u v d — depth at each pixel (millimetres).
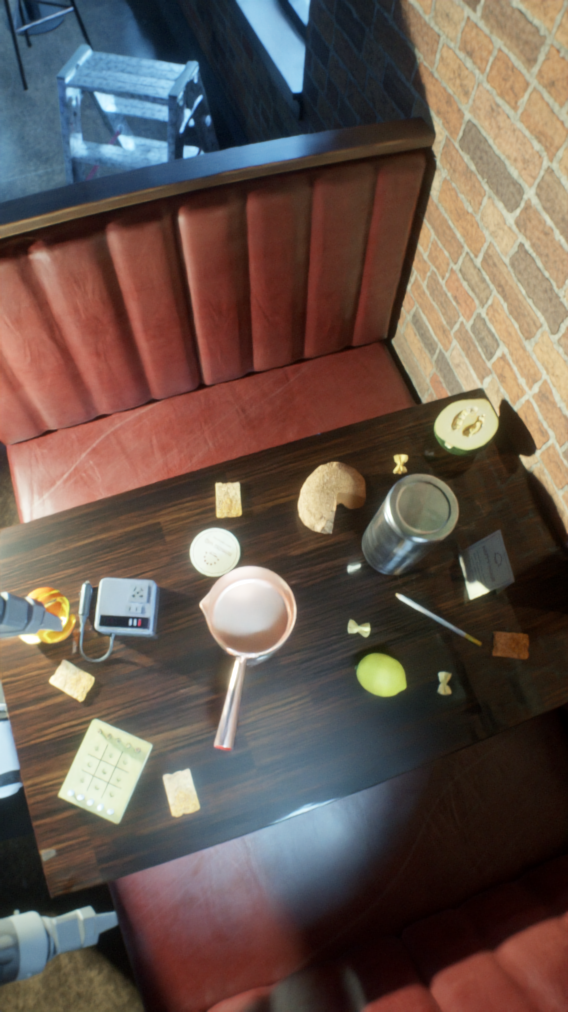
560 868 1167
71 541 1168
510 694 1095
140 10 3118
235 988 1135
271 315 1458
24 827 1475
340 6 1354
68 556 1156
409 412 1309
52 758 1018
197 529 1189
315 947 1170
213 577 1155
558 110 845
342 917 1193
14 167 2587
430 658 1115
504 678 1106
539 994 846
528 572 1185
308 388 1671
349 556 1182
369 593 1157
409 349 1658
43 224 1063
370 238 1345
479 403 1255
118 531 1180
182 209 1122
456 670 1108
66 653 1088
